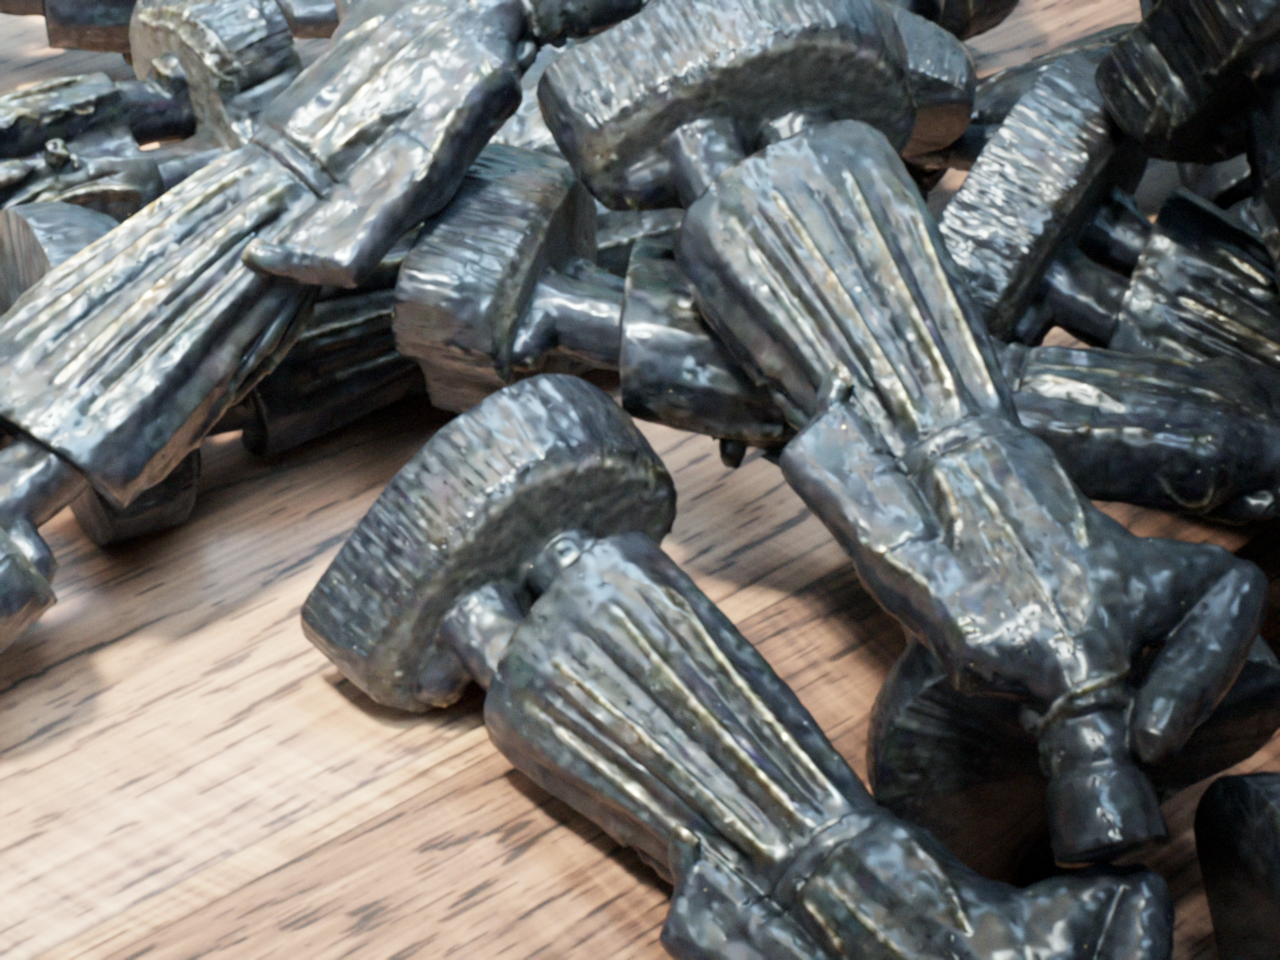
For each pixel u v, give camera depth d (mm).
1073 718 477
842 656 579
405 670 551
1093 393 551
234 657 574
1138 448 541
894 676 518
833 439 515
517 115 688
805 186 547
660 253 579
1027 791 519
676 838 505
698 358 561
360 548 554
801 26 561
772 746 508
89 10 726
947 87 662
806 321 532
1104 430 542
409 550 547
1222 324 588
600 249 643
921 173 692
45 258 591
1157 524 615
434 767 551
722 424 564
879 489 506
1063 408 546
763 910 494
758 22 562
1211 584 489
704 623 529
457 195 577
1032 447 508
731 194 550
